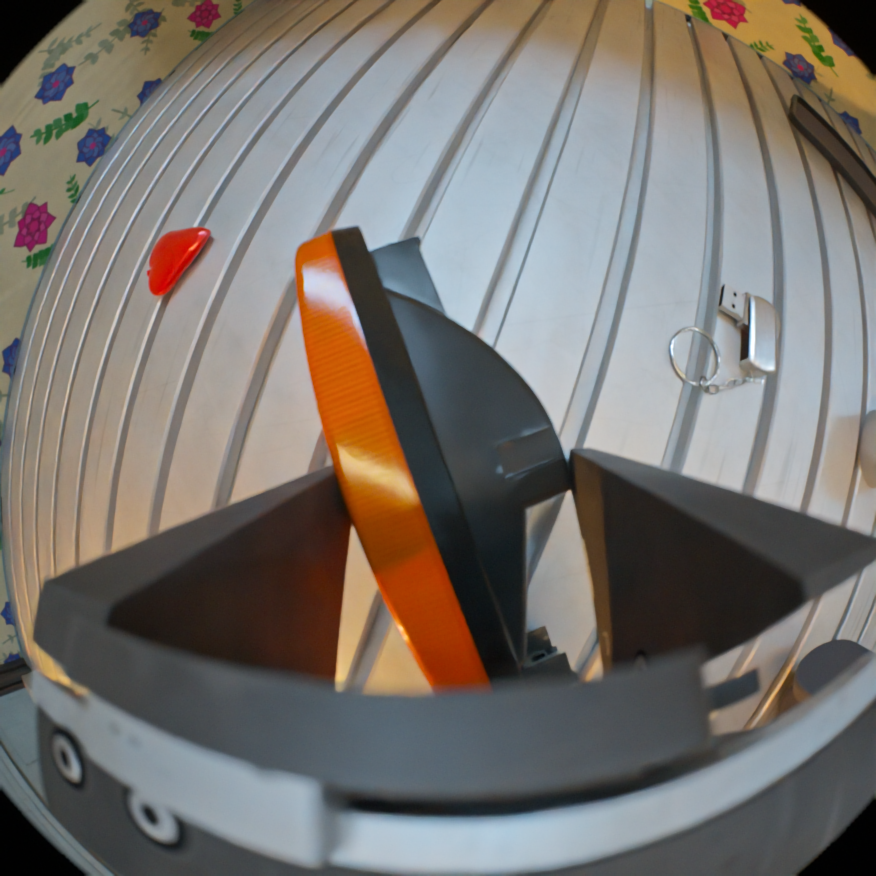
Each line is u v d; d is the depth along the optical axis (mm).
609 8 150
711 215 152
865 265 121
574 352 149
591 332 149
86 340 188
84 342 194
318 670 78
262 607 60
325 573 92
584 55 164
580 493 107
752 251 138
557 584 146
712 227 152
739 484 137
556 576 146
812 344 131
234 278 170
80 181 201
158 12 108
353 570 156
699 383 139
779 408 135
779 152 132
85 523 182
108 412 180
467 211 156
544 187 164
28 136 90
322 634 84
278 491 85
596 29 163
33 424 199
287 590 71
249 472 164
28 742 290
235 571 54
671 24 142
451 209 157
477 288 154
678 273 143
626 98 148
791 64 103
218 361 169
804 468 131
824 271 135
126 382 179
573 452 113
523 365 151
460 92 160
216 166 179
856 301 124
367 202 163
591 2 152
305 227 166
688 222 143
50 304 203
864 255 121
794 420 133
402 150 162
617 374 146
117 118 192
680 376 141
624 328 146
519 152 155
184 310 174
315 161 168
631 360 145
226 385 168
